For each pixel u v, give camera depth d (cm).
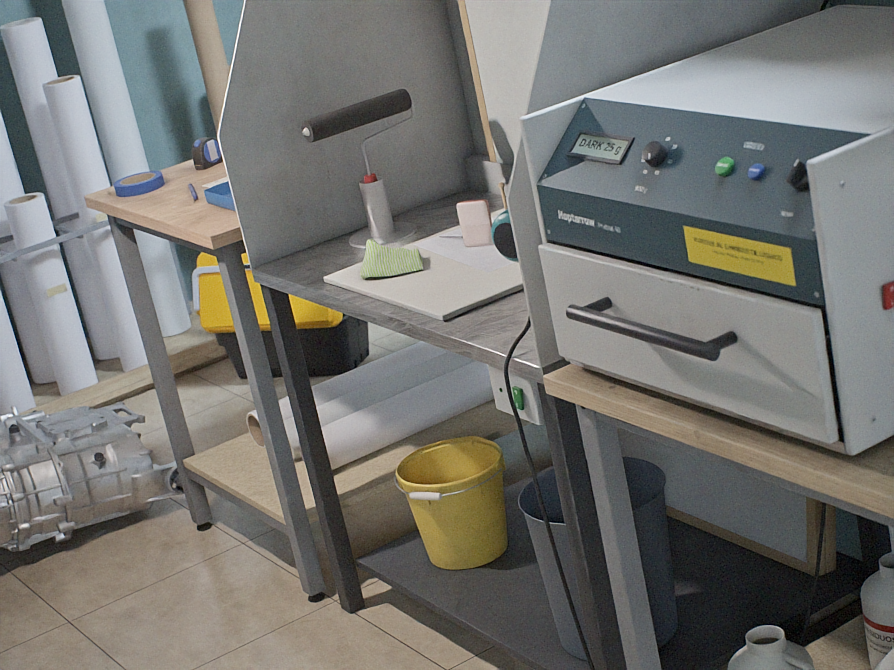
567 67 272.2
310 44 359.2
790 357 222.8
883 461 223.2
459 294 317.6
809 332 218.1
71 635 402.9
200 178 408.2
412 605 384.9
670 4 280.7
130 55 568.5
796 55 261.1
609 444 272.5
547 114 259.7
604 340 256.7
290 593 401.2
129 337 543.1
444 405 419.6
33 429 454.8
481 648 362.4
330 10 360.2
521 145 270.3
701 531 365.2
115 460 444.7
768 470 232.5
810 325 217.4
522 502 326.0
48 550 448.6
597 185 250.1
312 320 509.8
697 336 237.6
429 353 448.8
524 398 289.1
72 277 557.4
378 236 362.9
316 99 362.2
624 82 266.5
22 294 542.9
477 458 379.4
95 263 536.6
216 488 421.1
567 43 271.4
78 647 396.8
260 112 356.0
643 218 241.7
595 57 274.7
